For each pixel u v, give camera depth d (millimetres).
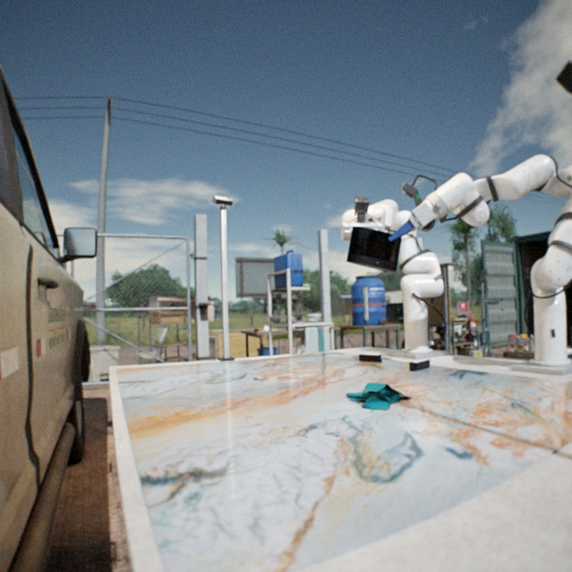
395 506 357
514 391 792
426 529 312
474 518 318
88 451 2461
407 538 301
